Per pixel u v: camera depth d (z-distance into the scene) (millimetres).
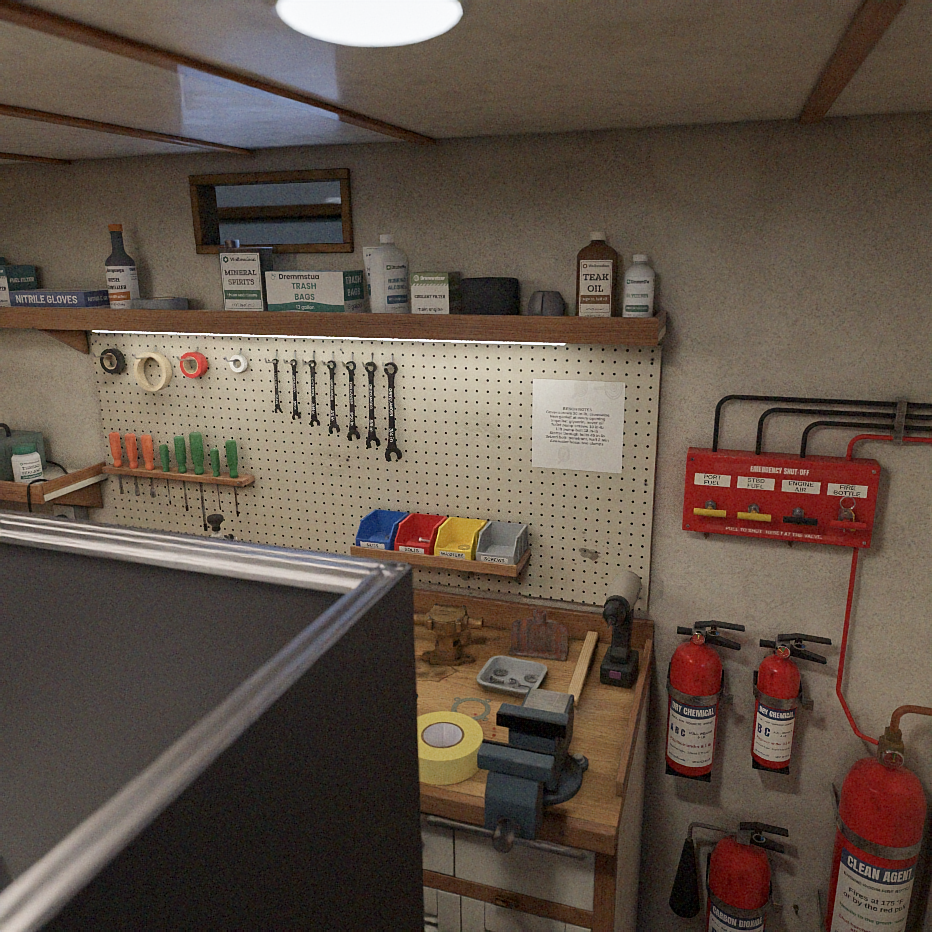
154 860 474
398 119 1374
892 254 1438
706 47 887
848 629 1643
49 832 1167
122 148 1727
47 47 847
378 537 1874
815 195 1452
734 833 1759
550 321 1489
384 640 774
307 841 656
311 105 1168
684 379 1615
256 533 2042
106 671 1033
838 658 1665
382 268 1597
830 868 1707
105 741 1070
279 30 793
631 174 1544
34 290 1951
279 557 855
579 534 1754
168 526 2131
